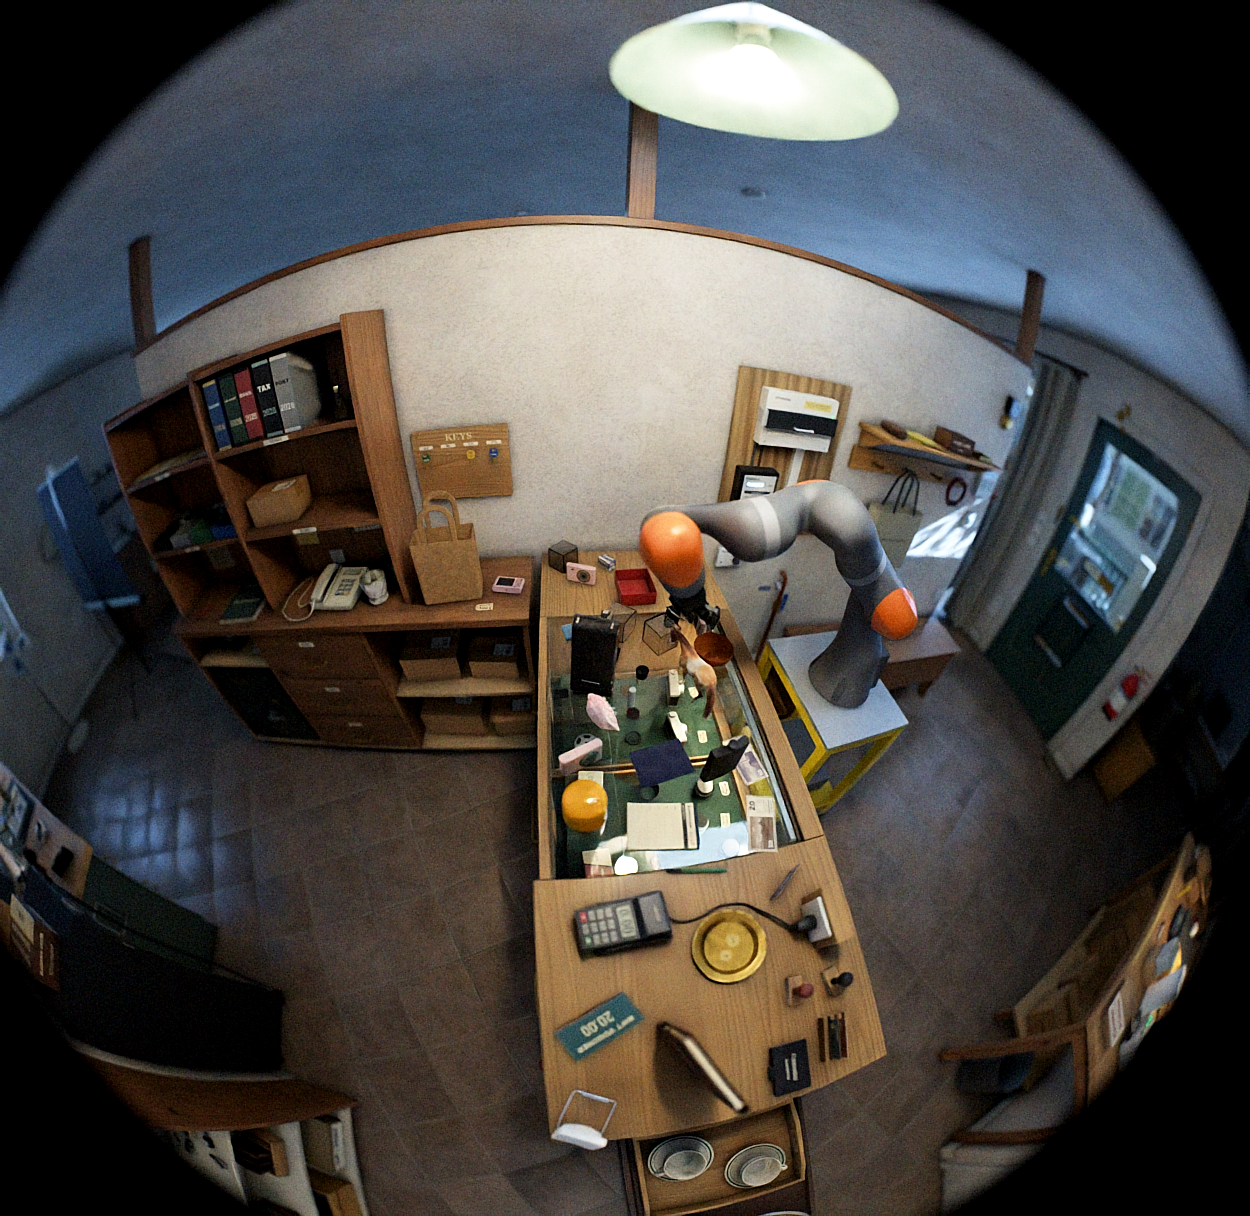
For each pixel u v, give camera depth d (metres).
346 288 0.874
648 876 0.729
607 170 1.312
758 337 1.134
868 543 0.775
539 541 1.581
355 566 1.534
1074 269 0.476
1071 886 0.983
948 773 1.762
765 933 0.624
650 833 0.793
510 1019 1.017
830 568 1.816
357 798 1.651
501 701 1.912
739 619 1.970
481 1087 0.777
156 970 0.349
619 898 0.694
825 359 1.180
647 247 0.933
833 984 0.506
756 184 1.258
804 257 0.932
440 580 1.318
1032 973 0.729
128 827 1.097
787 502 0.805
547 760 0.937
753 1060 0.424
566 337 1.106
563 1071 0.423
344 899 1.274
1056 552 1.738
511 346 1.104
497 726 1.839
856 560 0.823
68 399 1.025
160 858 1.075
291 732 1.711
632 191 0.813
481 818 1.660
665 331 1.116
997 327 1.759
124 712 1.660
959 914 1.151
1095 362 0.999
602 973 0.577
